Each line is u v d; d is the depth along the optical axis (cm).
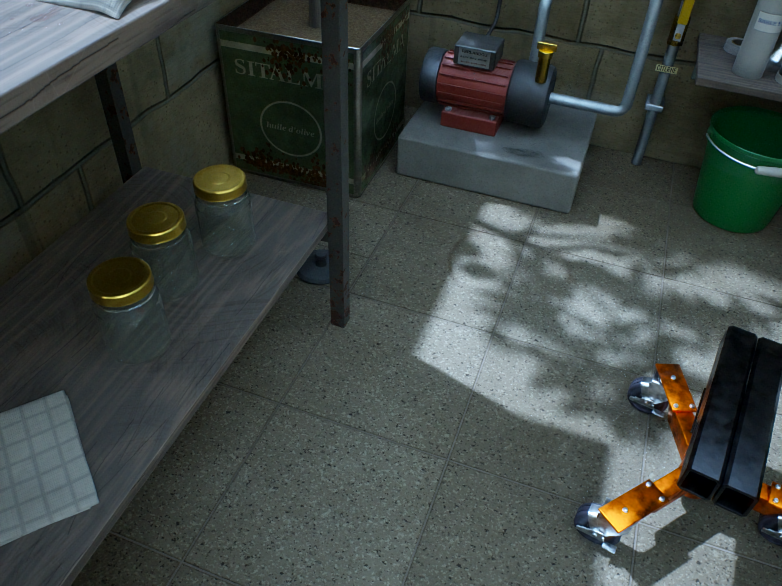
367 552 95.9
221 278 102.0
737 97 161.8
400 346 125.6
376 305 133.5
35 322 93.8
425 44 181.7
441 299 135.4
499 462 107.8
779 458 110.0
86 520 72.4
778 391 89.7
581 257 147.2
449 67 157.8
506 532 98.9
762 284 142.6
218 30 142.9
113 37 46.6
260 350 123.6
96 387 85.8
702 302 137.7
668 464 108.5
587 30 164.4
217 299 98.6
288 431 110.7
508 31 171.5
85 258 104.3
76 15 48.3
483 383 119.8
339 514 100.1
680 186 169.6
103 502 74.1
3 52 43.4
